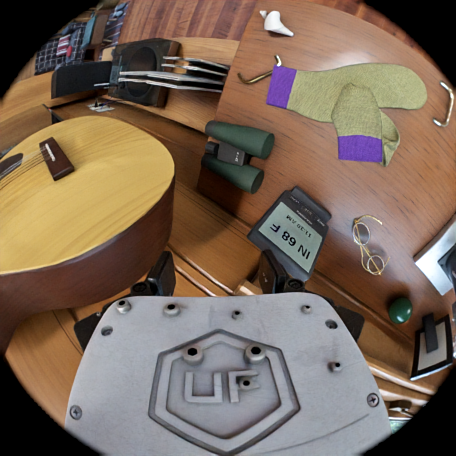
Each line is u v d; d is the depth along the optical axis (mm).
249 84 259
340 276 362
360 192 261
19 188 112
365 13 281
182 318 59
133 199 153
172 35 935
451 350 114
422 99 115
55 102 706
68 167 145
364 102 169
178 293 273
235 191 401
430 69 71
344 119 206
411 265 249
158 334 51
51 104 684
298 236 267
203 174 422
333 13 106
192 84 449
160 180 180
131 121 719
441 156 138
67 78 532
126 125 255
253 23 178
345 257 335
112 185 157
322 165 277
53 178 132
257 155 288
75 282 119
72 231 113
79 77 601
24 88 369
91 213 130
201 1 632
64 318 172
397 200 225
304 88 217
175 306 61
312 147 270
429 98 105
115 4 684
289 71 212
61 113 678
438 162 147
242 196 398
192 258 327
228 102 298
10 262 70
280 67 211
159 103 699
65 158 152
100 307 210
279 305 67
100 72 704
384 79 135
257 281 310
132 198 154
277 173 329
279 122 276
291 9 132
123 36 1067
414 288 259
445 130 112
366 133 203
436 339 181
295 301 69
